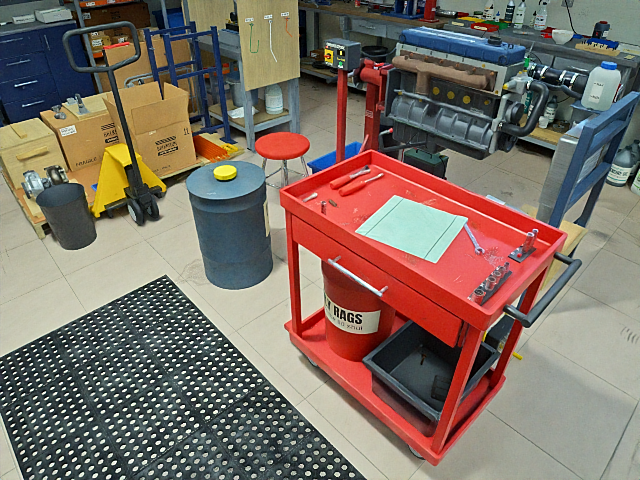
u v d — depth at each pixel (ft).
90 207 8.991
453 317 3.348
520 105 6.306
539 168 10.964
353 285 4.823
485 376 5.387
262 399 5.601
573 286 7.366
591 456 4.943
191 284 7.445
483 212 4.424
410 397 4.479
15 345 6.314
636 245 8.310
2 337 6.435
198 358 6.122
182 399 5.582
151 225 8.898
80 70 6.641
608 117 5.153
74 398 5.561
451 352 5.448
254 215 6.669
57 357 6.151
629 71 8.841
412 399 4.462
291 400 5.629
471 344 3.372
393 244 4.018
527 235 3.772
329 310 5.295
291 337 5.816
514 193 9.931
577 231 7.170
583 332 6.520
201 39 11.465
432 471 4.860
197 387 5.781
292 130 12.552
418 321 3.688
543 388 5.730
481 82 6.074
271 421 5.343
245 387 5.749
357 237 3.825
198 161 10.341
